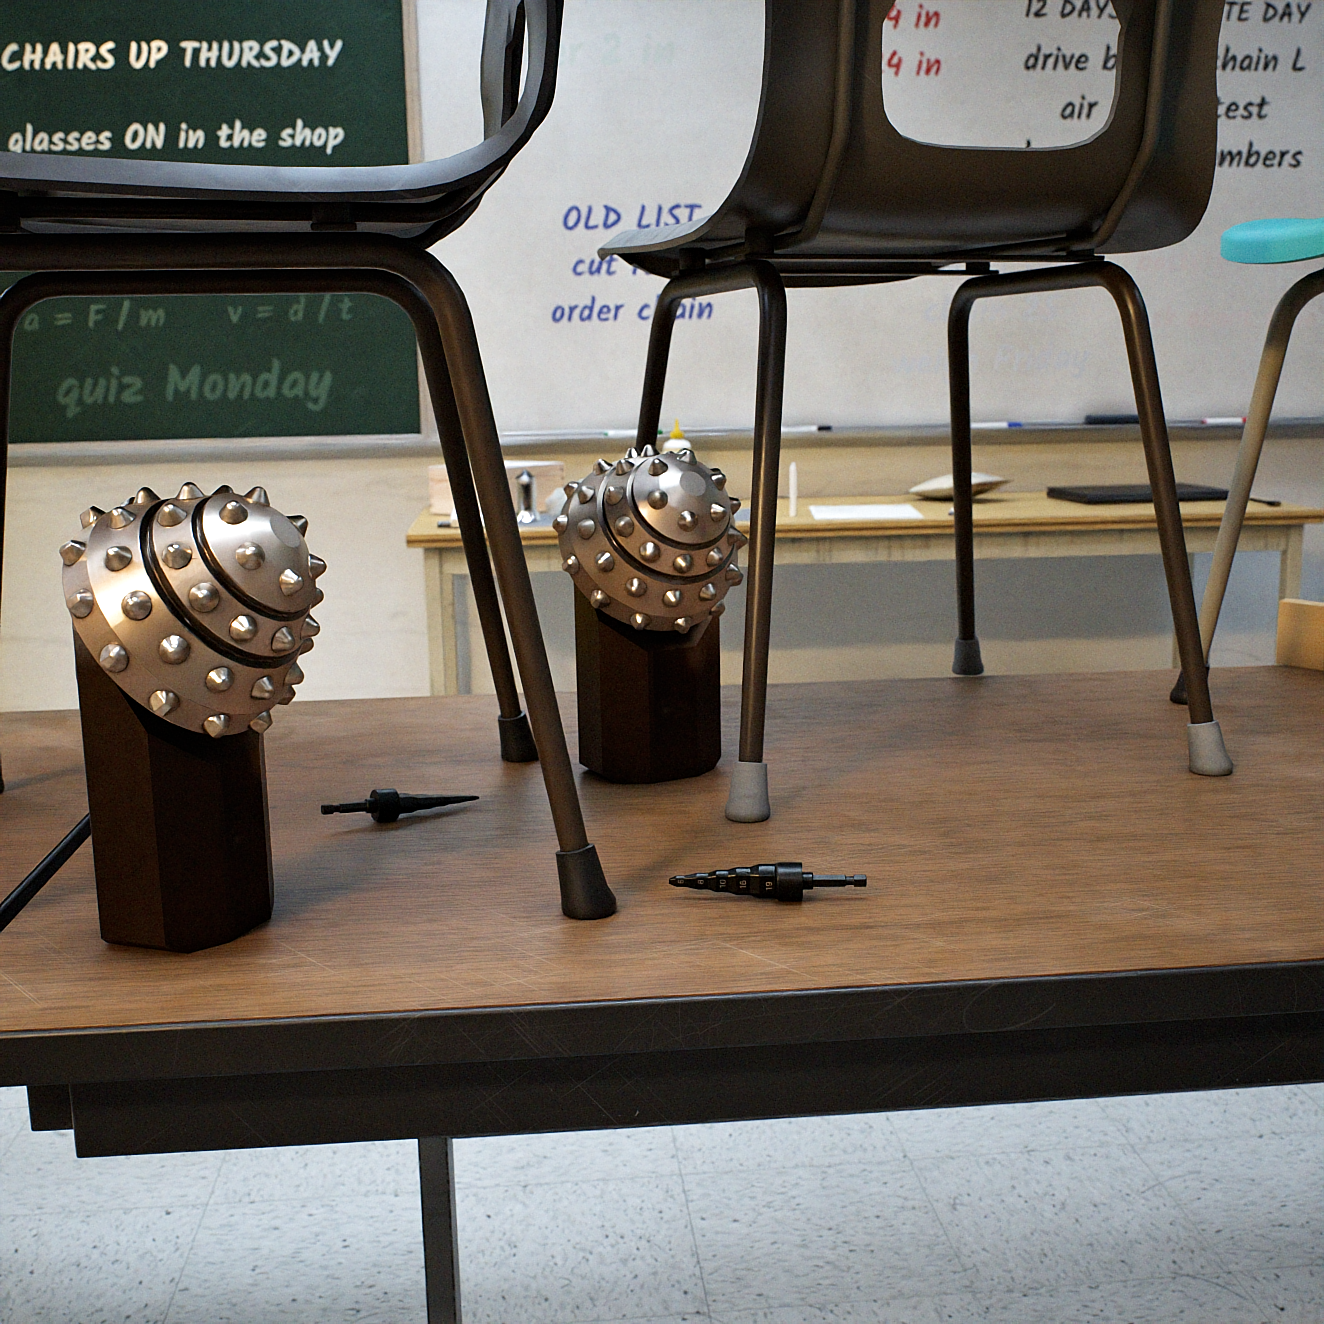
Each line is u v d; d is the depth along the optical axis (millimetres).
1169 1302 1724
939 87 3457
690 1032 751
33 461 3392
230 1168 2057
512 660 3619
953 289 3544
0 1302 1760
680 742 1139
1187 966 774
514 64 1050
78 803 1106
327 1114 776
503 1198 1972
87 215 811
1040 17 3450
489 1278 1797
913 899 878
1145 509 3151
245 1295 1770
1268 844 964
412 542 2931
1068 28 3460
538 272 3448
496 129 1048
